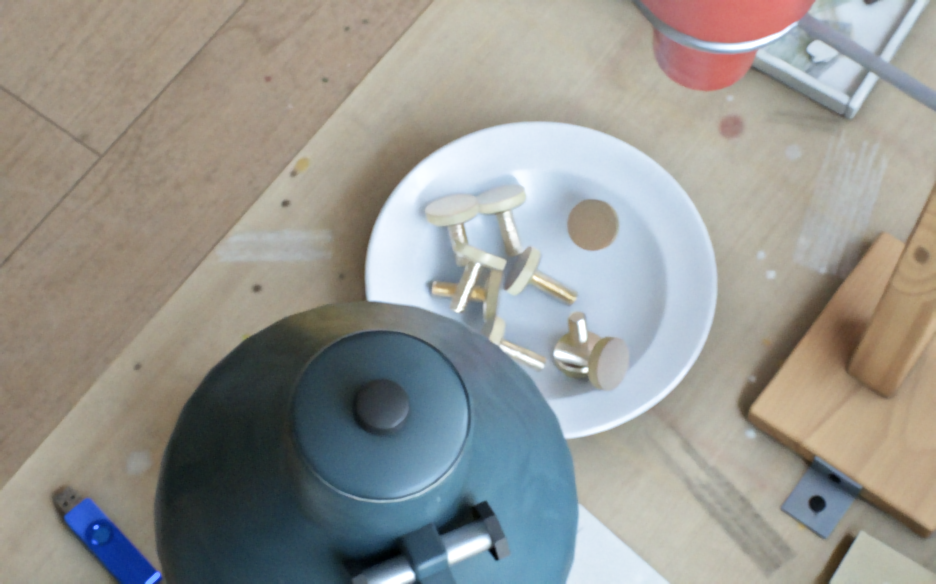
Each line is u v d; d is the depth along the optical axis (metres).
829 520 1.237
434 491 0.650
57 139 2.178
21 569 1.218
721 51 1.031
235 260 1.296
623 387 1.237
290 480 0.681
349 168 1.322
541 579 0.740
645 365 1.244
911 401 1.250
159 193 2.157
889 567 1.216
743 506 1.241
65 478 1.239
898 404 1.249
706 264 1.261
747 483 1.247
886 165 1.330
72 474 1.240
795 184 1.324
